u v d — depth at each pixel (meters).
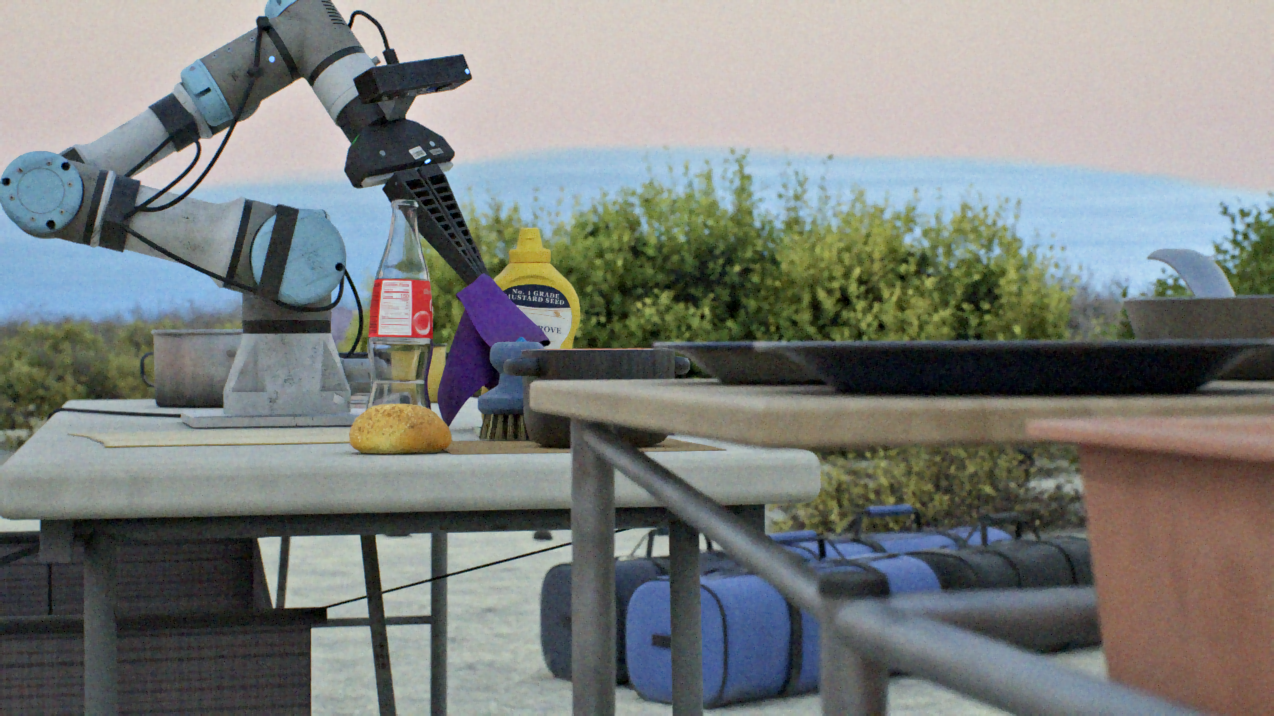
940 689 5.366
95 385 31.359
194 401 2.903
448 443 1.703
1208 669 0.684
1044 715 0.639
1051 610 0.844
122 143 2.240
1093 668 5.694
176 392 2.914
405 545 9.229
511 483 1.659
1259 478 0.643
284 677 2.050
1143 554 0.718
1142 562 0.719
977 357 0.905
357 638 6.343
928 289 16.220
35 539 2.904
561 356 1.732
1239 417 0.806
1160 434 0.668
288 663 2.050
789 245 16.774
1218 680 0.678
